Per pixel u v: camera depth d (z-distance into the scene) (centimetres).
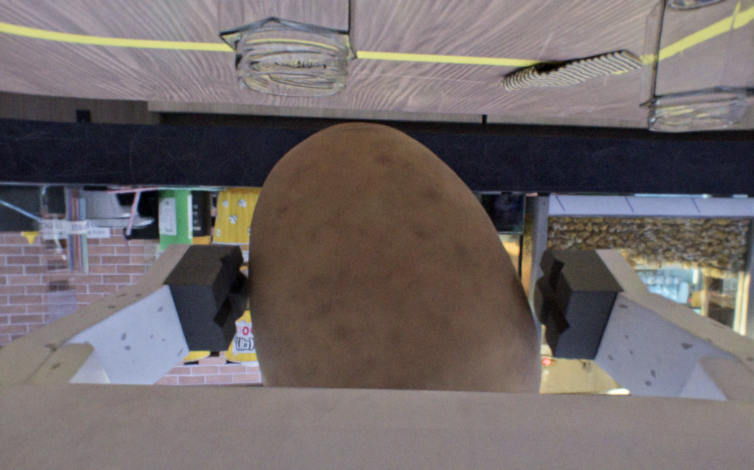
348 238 8.6
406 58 54.0
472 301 8.5
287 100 80.1
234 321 9.8
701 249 131.7
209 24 43.9
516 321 9.0
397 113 111.5
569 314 8.7
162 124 109.6
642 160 117.9
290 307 8.7
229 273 9.7
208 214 143.3
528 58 53.3
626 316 8.2
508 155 113.8
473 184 113.6
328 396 5.3
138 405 5.2
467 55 52.5
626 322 8.3
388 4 38.6
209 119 111.2
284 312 8.7
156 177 105.0
